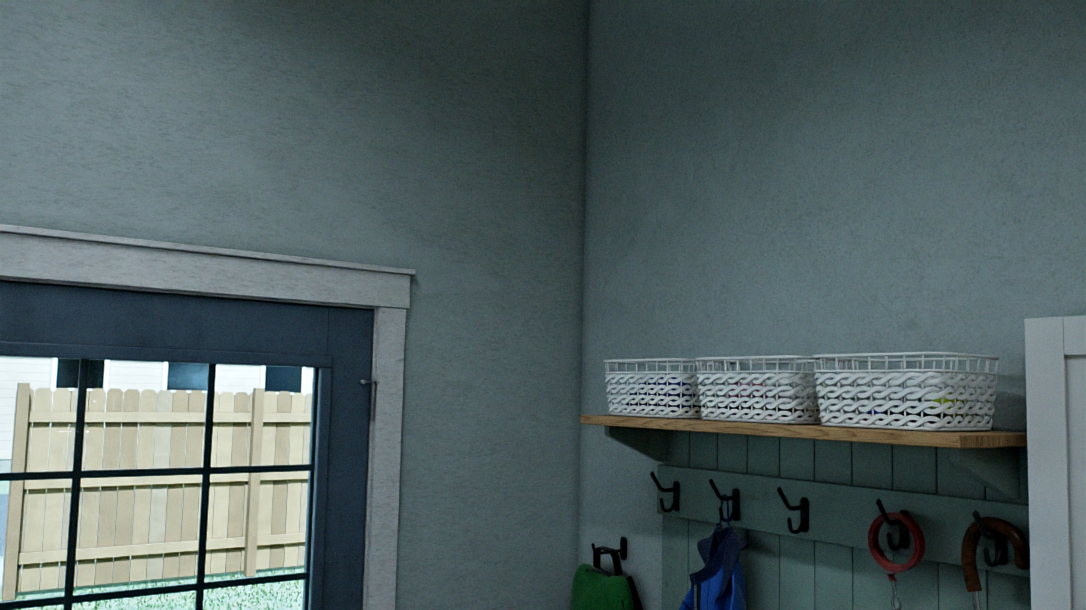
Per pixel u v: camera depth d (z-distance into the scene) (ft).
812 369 6.472
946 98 5.794
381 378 7.313
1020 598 5.164
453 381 7.757
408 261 7.571
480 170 8.041
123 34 6.367
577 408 8.520
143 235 6.367
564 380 8.449
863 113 6.282
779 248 6.787
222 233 6.688
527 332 8.236
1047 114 5.279
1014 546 5.032
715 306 7.264
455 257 7.839
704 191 7.452
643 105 8.135
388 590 7.242
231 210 6.737
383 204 7.467
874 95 6.222
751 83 7.125
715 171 7.369
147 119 6.428
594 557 7.880
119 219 6.282
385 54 7.558
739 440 6.907
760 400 5.849
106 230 6.230
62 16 6.146
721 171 7.316
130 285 6.244
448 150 7.860
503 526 7.966
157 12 6.510
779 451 6.603
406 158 7.616
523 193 8.299
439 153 7.806
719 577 6.604
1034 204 5.303
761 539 6.673
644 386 6.724
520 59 8.367
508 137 8.238
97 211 6.203
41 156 6.024
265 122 6.926
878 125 6.180
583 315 8.613
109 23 6.317
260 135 6.898
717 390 6.142
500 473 7.980
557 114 8.583
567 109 8.657
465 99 7.992
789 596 6.438
